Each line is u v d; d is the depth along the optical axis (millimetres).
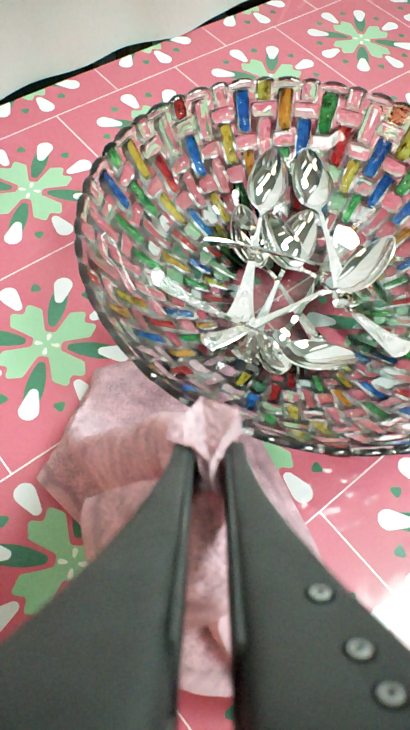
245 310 406
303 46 608
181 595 91
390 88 583
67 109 528
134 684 70
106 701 67
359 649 75
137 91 549
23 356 399
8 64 512
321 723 64
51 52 532
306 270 434
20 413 378
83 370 397
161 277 368
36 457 364
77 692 68
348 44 617
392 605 336
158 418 195
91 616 82
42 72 542
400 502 368
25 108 525
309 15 639
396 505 367
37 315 416
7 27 489
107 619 81
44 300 423
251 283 417
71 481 347
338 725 64
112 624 80
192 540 147
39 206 467
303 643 77
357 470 377
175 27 589
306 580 91
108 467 245
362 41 622
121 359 403
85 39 541
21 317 414
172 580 94
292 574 93
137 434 209
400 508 366
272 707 67
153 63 573
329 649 76
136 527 107
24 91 926
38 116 521
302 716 65
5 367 393
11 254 441
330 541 352
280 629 80
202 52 588
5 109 522
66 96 537
